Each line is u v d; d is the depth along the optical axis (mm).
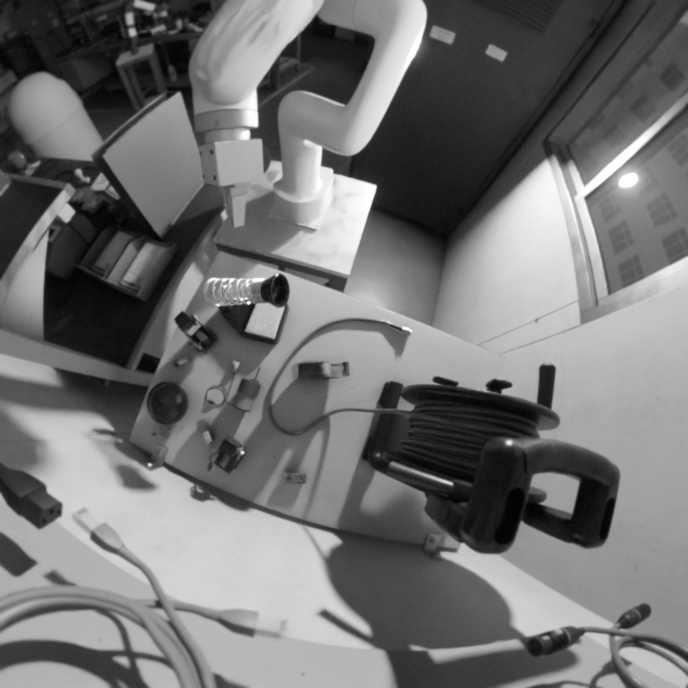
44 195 222
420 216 1545
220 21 120
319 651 115
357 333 507
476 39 548
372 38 2107
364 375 484
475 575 308
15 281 220
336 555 313
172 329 779
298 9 135
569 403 421
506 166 1026
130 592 101
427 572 308
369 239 1578
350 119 298
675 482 162
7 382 256
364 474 429
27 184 222
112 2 820
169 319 744
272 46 154
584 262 479
